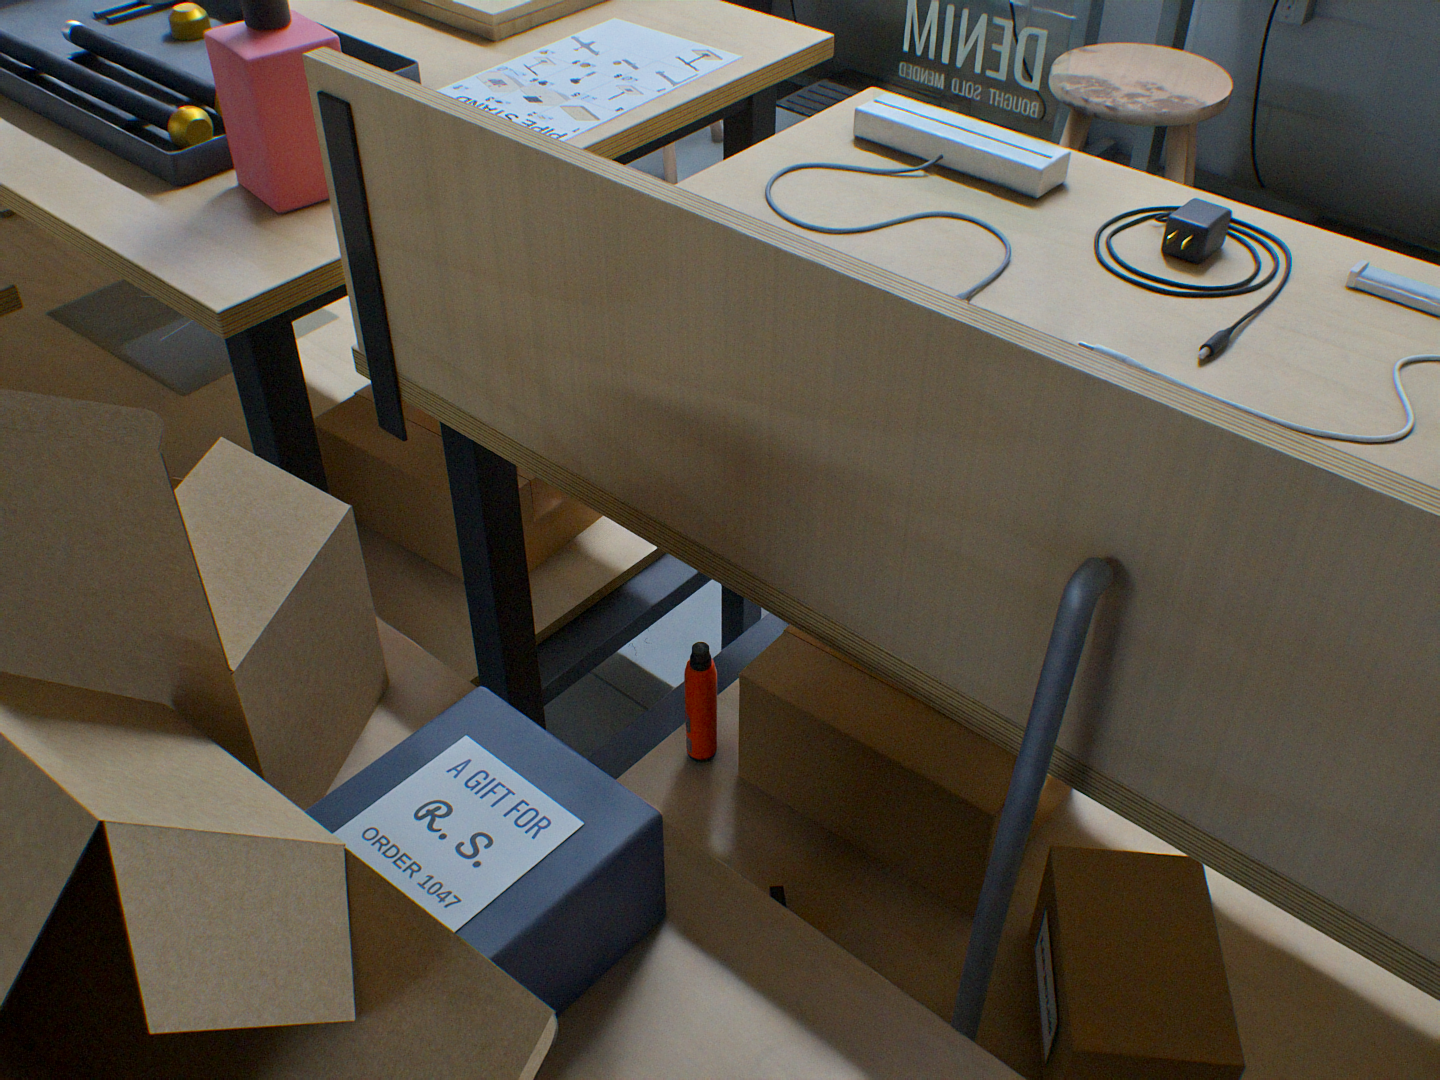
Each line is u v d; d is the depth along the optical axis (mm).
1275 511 572
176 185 1144
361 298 980
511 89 1299
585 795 610
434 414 999
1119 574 644
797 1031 605
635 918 624
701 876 668
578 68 1338
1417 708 573
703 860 675
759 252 699
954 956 1278
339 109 882
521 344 881
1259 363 1011
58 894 452
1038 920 1257
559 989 597
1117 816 1401
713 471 812
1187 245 1109
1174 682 654
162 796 503
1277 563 584
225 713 615
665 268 753
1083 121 2347
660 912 641
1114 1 3117
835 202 1209
